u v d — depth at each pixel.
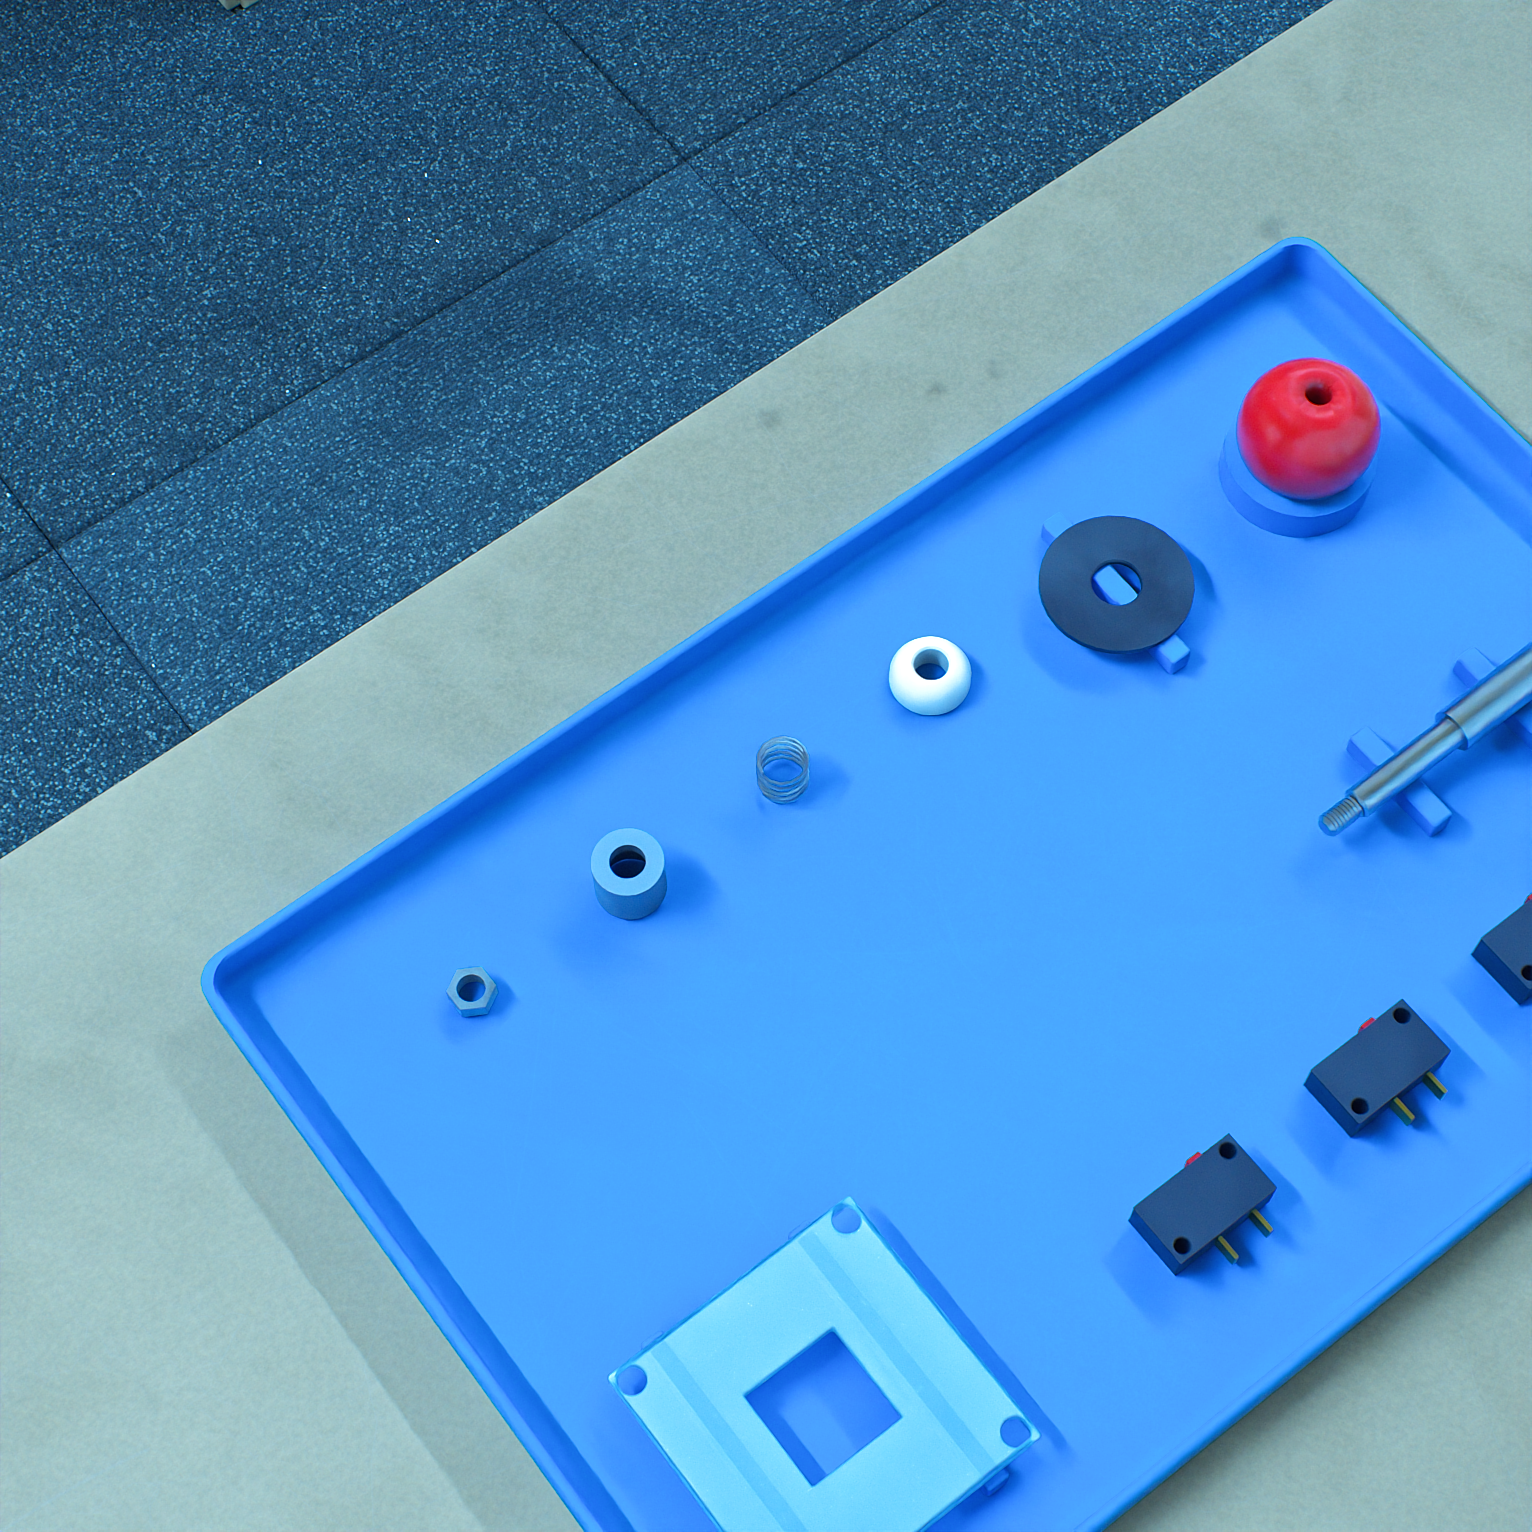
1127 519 0.672
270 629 1.701
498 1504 0.582
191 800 0.655
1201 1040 0.622
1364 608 0.670
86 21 1.915
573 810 0.649
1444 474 0.686
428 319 1.802
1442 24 0.753
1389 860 0.640
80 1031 0.630
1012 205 1.835
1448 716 0.639
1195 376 0.700
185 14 1.917
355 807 0.654
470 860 0.644
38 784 1.657
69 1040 0.629
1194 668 0.663
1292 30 0.753
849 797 0.650
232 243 1.830
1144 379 0.699
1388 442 0.691
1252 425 0.660
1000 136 1.860
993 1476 0.573
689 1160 0.611
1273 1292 0.596
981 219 1.830
